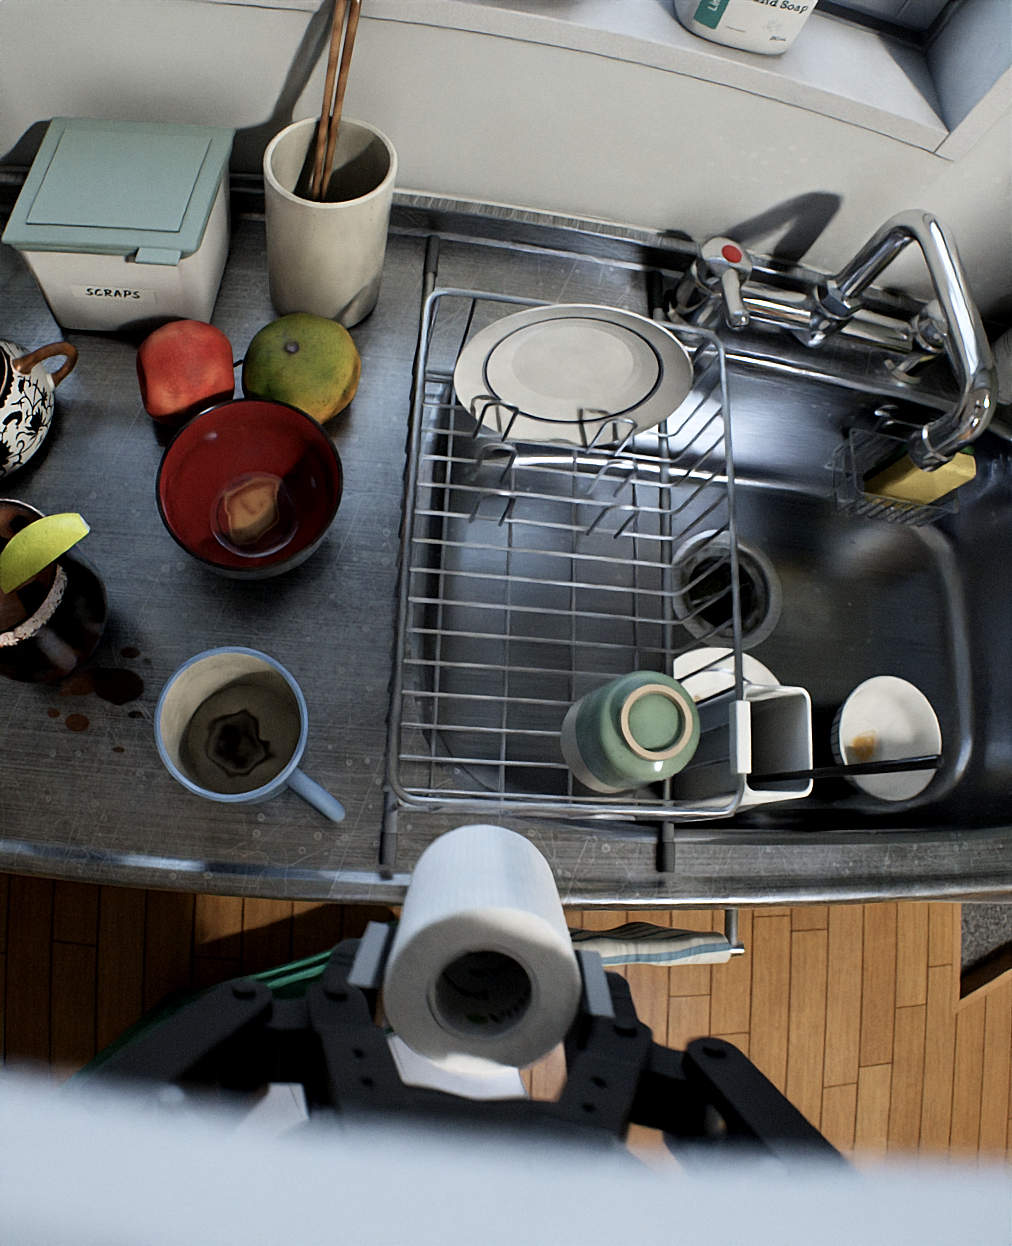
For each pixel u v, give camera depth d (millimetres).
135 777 508
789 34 461
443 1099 142
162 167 478
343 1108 122
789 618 833
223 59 474
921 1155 1407
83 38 446
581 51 476
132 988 1210
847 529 873
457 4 437
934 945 1507
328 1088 136
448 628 758
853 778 741
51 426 544
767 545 846
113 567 533
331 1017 162
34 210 454
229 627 542
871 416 740
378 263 558
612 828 567
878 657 846
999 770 789
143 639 528
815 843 593
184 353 501
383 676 556
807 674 824
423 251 635
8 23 432
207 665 463
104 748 507
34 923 1197
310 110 525
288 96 511
